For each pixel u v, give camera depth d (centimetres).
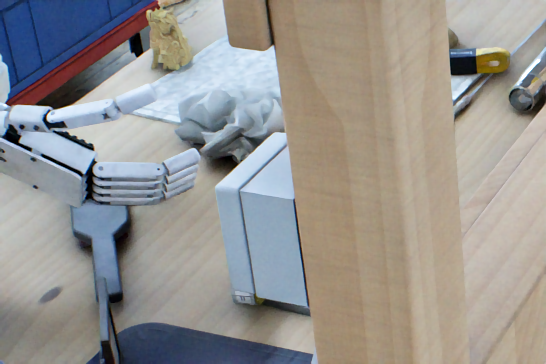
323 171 75.4
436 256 80.0
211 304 123.8
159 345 118.4
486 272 97.2
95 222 132.1
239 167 80.5
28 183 123.8
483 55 158.0
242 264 81.0
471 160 143.7
